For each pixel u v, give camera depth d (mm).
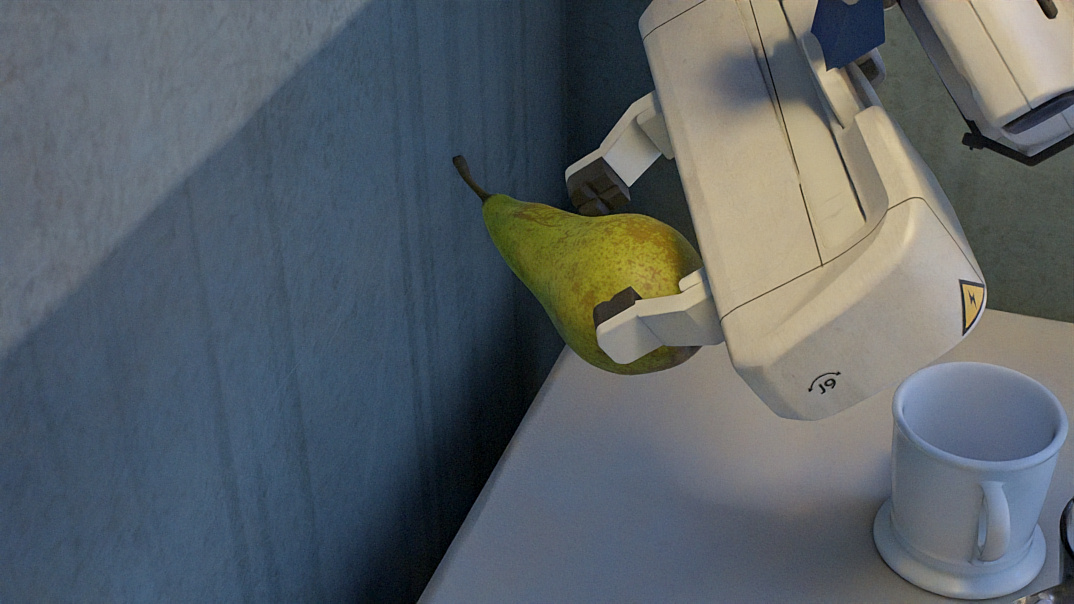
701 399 1019
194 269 727
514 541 918
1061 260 1144
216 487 784
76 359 651
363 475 958
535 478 961
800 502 940
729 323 514
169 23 672
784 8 589
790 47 578
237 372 784
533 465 971
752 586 886
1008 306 1177
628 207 1239
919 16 526
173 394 729
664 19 626
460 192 1029
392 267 945
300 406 859
